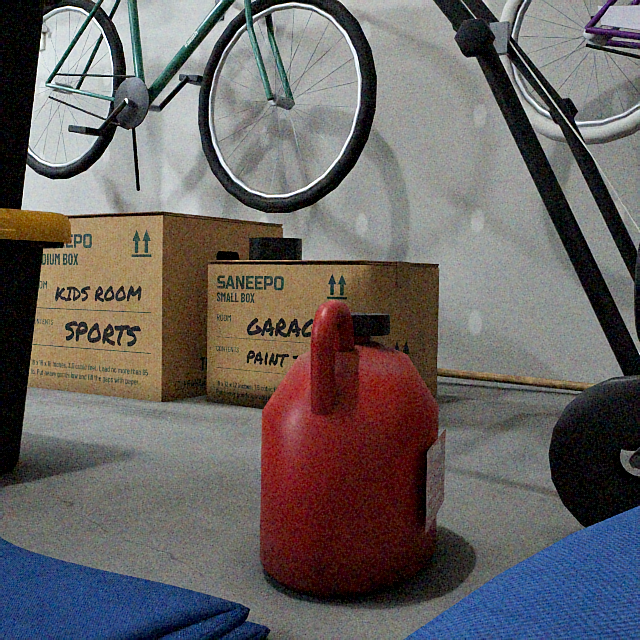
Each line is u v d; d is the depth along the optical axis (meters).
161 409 1.836
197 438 1.509
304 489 0.747
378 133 2.796
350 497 0.744
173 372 1.974
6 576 0.701
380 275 1.757
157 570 0.824
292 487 0.752
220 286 1.928
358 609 0.734
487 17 1.428
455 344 2.662
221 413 1.795
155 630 0.603
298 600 0.753
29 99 1.211
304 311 1.787
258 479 1.207
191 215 2.006
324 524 0.743
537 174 0.983
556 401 2.060
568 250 0.972
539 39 2.482
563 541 0.238
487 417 1.798
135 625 0.604
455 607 0.198
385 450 0.758
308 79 2.948
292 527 0.754
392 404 0.777
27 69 1.201
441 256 2.680
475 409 1.909
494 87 1.003
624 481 0.909
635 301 1.066
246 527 0.972
